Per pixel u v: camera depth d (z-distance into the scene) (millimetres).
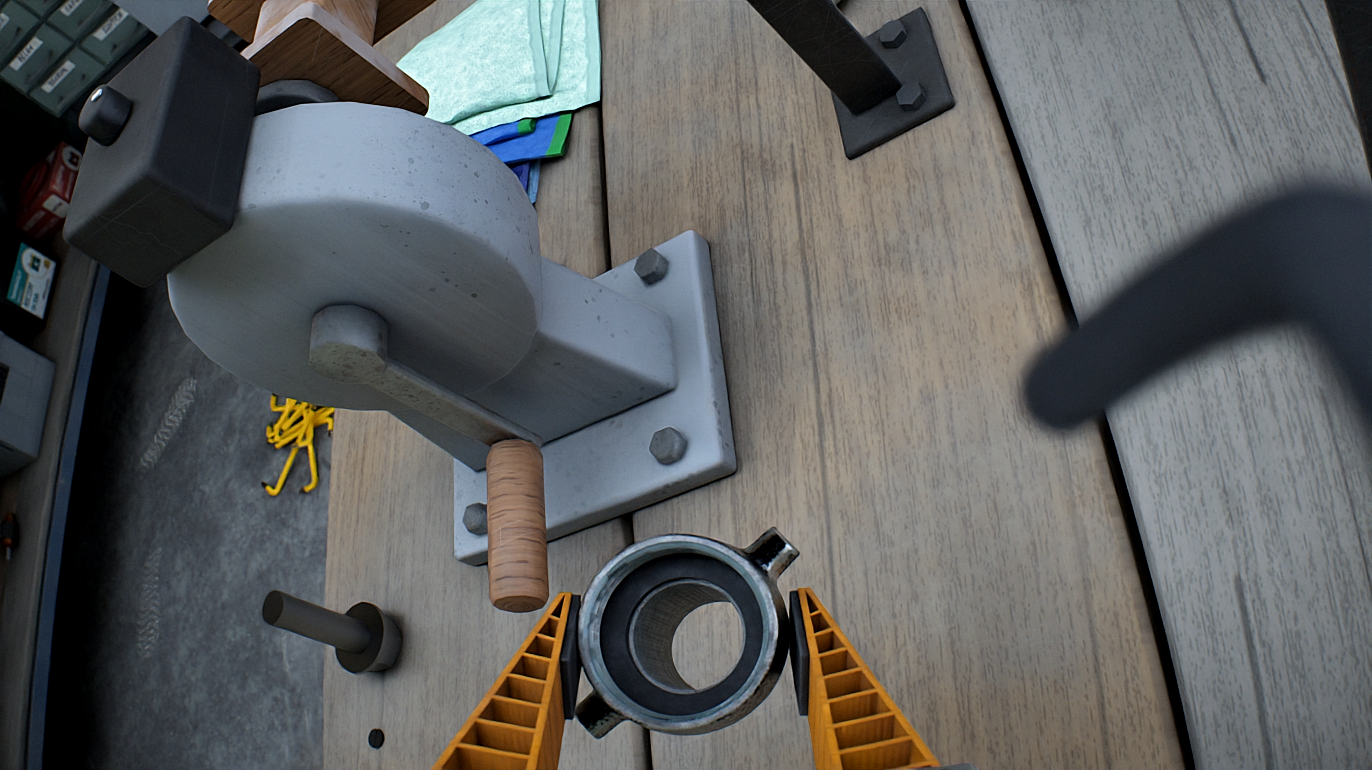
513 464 432
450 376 433
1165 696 302
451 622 484
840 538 400
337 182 358
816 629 253
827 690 222
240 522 1947
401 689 480
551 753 212
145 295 2636
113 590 2100
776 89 537
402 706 474
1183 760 289
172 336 2445
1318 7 386
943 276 432
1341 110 362
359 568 537
